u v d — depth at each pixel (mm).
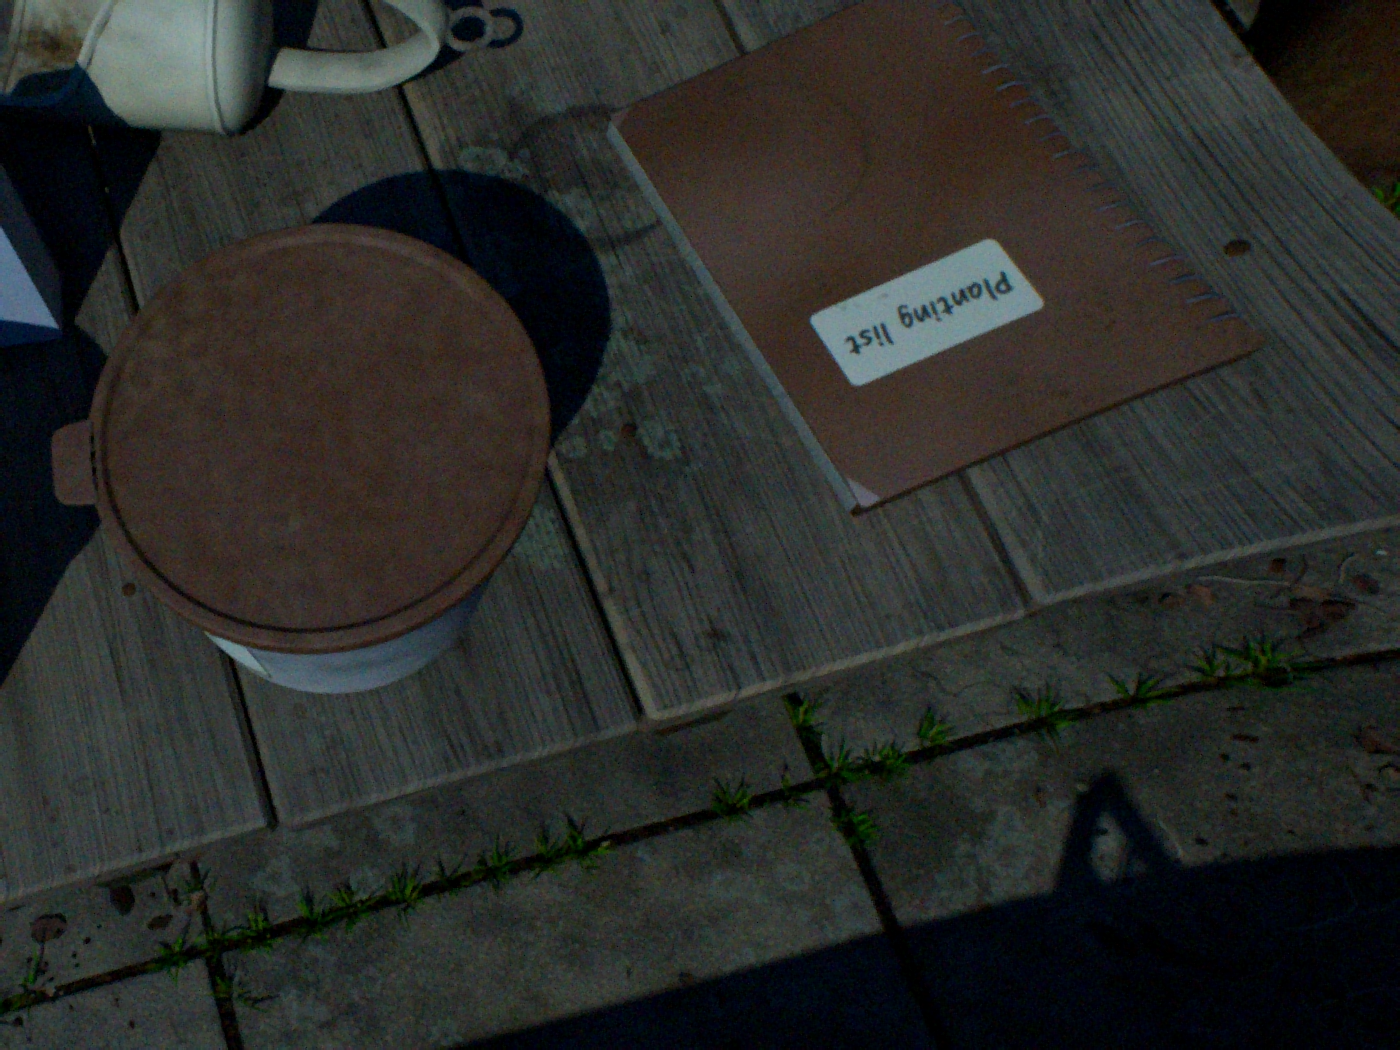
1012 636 1176
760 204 497
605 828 1187
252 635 365
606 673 463
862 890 1133
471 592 364
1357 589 1146
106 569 511
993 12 518
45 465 531
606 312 508
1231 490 446
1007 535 455
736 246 493
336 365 390
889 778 1144
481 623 477
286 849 1233
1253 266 469
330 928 1202
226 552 377
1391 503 438
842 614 455
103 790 483
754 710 1196
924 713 1169
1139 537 446
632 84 538
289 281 402
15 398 544
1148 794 1116
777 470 476
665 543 474
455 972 1171
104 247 560
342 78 538
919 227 482
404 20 570
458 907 1188
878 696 1181
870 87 504
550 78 546
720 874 1158
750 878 1152
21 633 509
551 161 534
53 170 578
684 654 460
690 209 501
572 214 524
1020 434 451
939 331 468
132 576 508
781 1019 1112
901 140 495
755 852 1158
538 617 474
